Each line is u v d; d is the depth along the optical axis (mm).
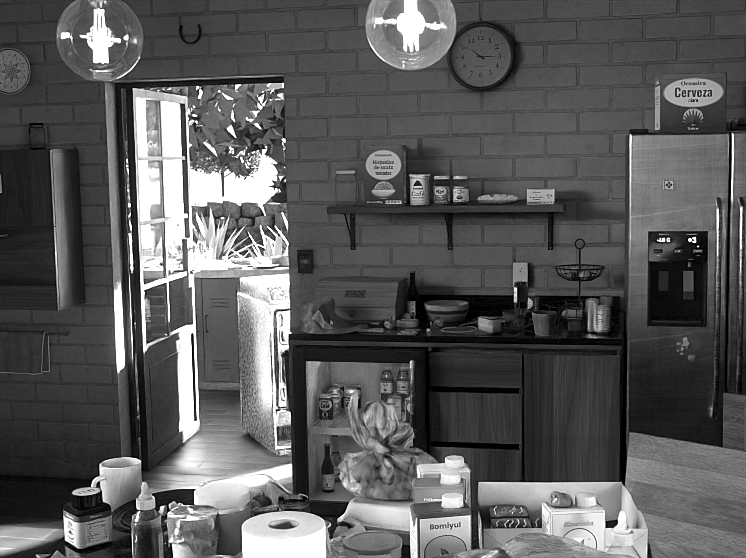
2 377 5813
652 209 4332
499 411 4645
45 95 5578
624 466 4789
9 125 5639
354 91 5244
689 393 4385
